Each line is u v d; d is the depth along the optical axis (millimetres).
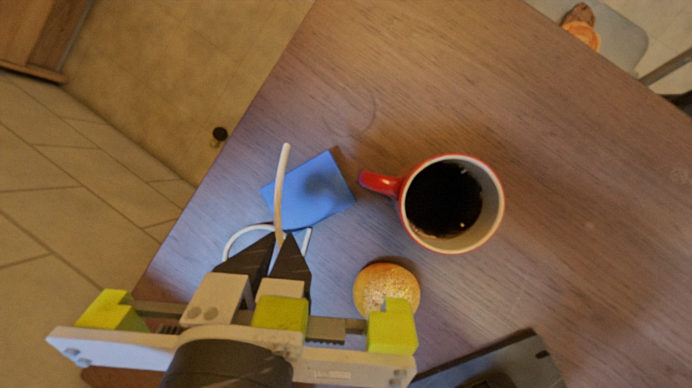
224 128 1076
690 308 276
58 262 506
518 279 291
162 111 1103
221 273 137
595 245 279
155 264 337
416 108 284
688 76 892
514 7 264
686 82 895
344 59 286
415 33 276
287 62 293
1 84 885
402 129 288
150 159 1086
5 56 922
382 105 287
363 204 301
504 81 272
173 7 1052
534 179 279
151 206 828
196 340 104
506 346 291
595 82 263
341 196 282
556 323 292
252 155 308
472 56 273
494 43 269
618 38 511
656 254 274
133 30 1079
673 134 261
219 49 1050
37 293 442
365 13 279
